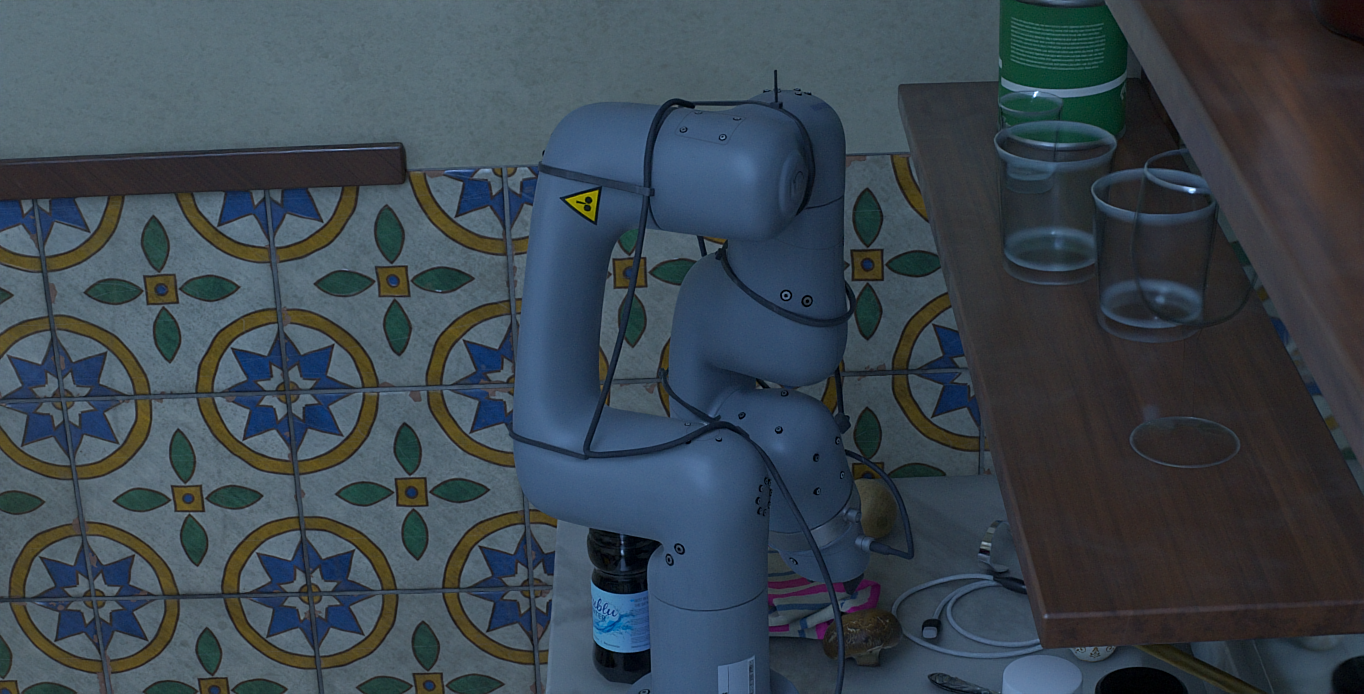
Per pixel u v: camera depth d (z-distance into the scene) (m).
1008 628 1.959
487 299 2.125
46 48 2.029
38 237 2.098
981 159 1.882
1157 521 1.368
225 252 2.105
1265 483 1.403
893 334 2.141
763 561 1.640
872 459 2.190
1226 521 1.365
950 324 2.138
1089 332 1.595
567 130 1.623
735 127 1.586
